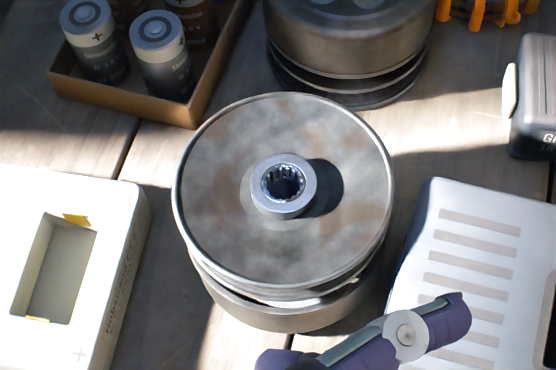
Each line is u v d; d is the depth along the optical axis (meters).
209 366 0.427
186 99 0.508
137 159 0.492
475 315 0.363
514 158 0.494
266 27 0.492
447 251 0.379
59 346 0.399
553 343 0.414
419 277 0.373
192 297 0.447
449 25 0.547
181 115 0.488
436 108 0.512
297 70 0.499
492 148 0.497
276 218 0.386
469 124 0.506
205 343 0.434
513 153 0.486
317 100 0.413
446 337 0.246
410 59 0.484
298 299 0.379
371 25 0.446
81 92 0.499
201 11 0.497
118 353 0.430
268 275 0.365
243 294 0.380
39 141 0.498
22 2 0.558
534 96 0.462
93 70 0.494
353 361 0.228
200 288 0.450
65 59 0.509
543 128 0.457
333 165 0.401
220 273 0.365
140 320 0.440
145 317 0.441
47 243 0.447
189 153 0.397
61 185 0.446
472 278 0.372
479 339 0.357
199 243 0.372
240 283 0.363
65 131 0.502
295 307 0.400
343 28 0.444
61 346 0.399
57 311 0.429
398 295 0.369
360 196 0.389
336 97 0.510
